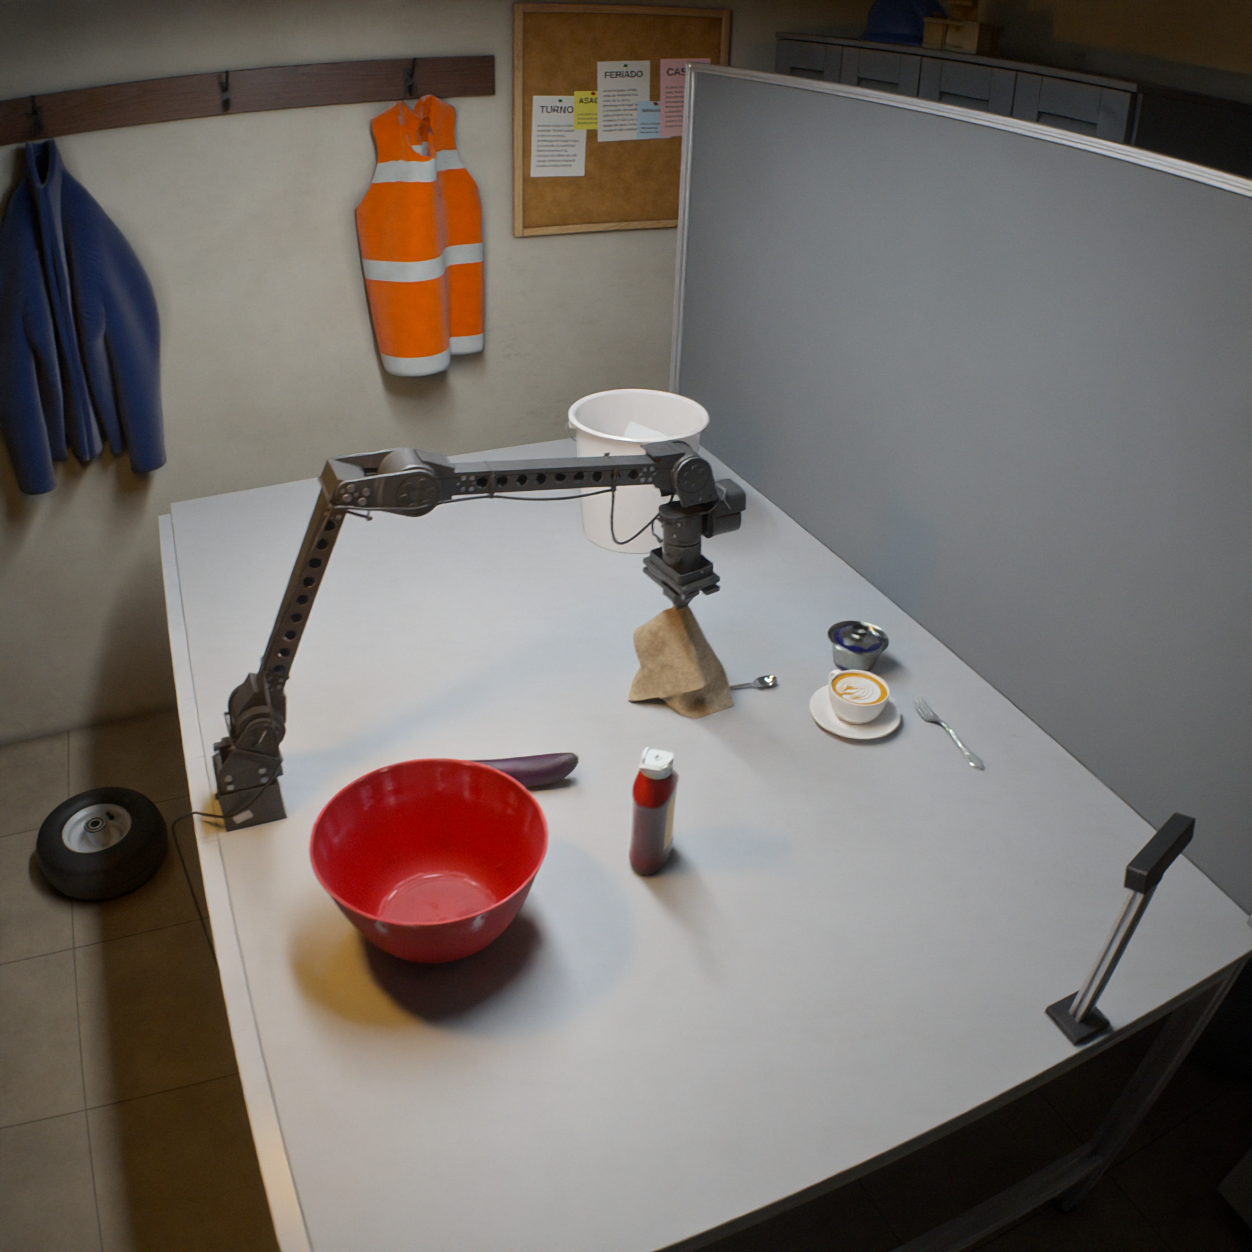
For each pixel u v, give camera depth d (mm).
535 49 2369
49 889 2316
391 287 2434
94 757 2735
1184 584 1327
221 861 1372
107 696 2827
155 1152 1770
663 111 2581
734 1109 1078
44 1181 1685
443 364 2556
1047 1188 1531
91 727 2845
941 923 1307
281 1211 955
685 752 1595
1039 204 1413
